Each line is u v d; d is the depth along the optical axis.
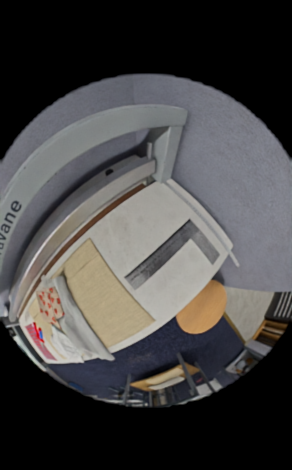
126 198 0.316
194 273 0.263
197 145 0.198
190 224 0.295
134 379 0.610
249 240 0.249
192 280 0.259
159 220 0.299
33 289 0.229
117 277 0.260
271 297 0.869
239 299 0.967
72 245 0.280
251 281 0.307
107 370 0.659
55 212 0.310
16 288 0.133
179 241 0.283
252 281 0.300
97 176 0.347
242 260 0.323
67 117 0.085
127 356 0.793
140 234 0.289
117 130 0.094
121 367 0.711
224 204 0.274
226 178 0.207
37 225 0.311
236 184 0.190
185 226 0.293
